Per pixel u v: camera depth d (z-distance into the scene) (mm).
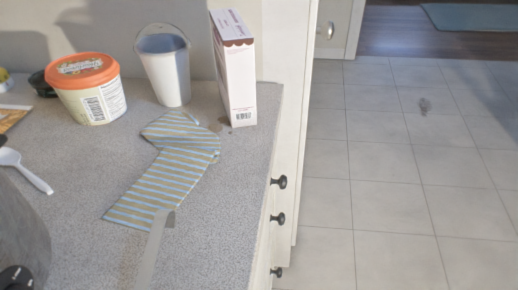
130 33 767
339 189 1736
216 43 639
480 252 1469
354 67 2614
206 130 680
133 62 819
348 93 2359
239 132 678
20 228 402
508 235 1528
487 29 3043
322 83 2456
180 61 672
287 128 912
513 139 1992
